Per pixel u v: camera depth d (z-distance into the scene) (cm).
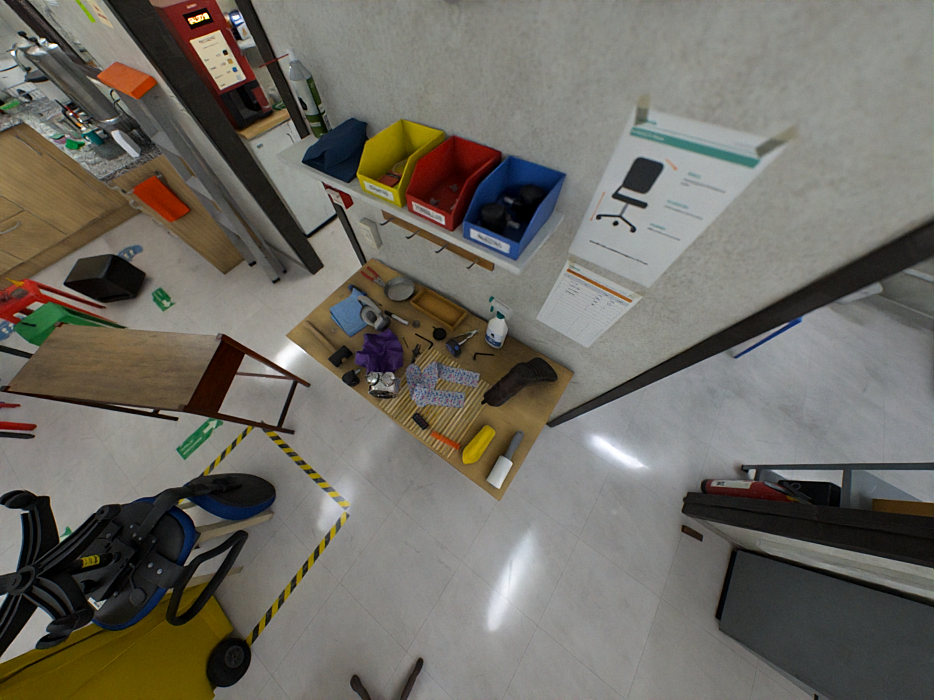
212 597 132.2
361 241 125.1
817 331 194.2
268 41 65.0
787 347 189.1
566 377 99.3
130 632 100.4
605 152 43.3
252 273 234.0
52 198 224.4
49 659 80.6
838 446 158.9
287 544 145.5
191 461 165.8
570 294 73.0
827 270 37.7
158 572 94.1
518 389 83.8
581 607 130.5
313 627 129.7
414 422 93.4
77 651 86.0
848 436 161.2
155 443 171.2
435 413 94.6
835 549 88.5
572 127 43.3
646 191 44.0
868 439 160.0
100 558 88.6
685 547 139.7
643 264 53.9
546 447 164.4
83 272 201.4
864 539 78.6
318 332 107.4
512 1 35.8
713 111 32.9
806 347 188.7
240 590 136.8
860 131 27.7
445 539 145.0
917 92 24.2
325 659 124.4
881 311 200.5
